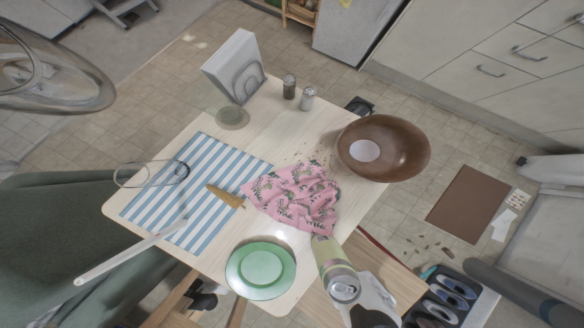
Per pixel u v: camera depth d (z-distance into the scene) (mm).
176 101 1152
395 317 344
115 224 477
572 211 885
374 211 1024
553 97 758
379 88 1177
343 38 988
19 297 269
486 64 763
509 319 798
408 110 1148
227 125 349
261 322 914
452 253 964
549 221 924
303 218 317
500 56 710
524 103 845
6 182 468
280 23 1274
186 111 1139
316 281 429
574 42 572
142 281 441
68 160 1074
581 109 749
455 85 934
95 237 413
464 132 1120
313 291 424
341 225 318
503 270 921
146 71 1194
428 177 1064
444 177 1064
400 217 1018
